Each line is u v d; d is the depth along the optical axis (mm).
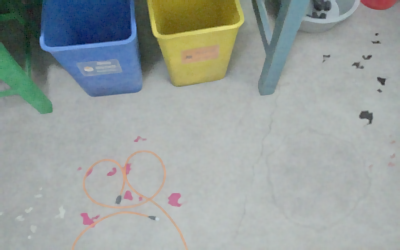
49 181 1116
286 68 1284
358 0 1270
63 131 1184
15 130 1186
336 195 1100
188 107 1221
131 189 1106
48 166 1136
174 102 1228
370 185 1112
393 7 1398
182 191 1104
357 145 1166
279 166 1137
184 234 1052
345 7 1340
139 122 1198
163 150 1158
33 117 1205
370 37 1340
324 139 1174
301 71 1279
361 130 1187
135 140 1171
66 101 1229
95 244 1041
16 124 1194
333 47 1322
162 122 1198
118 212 1073
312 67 1286
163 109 1218
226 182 1116
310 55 1307
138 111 1214
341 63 1293
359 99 1234
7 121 1199
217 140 1172
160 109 1218
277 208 1083
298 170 1131
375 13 1386
